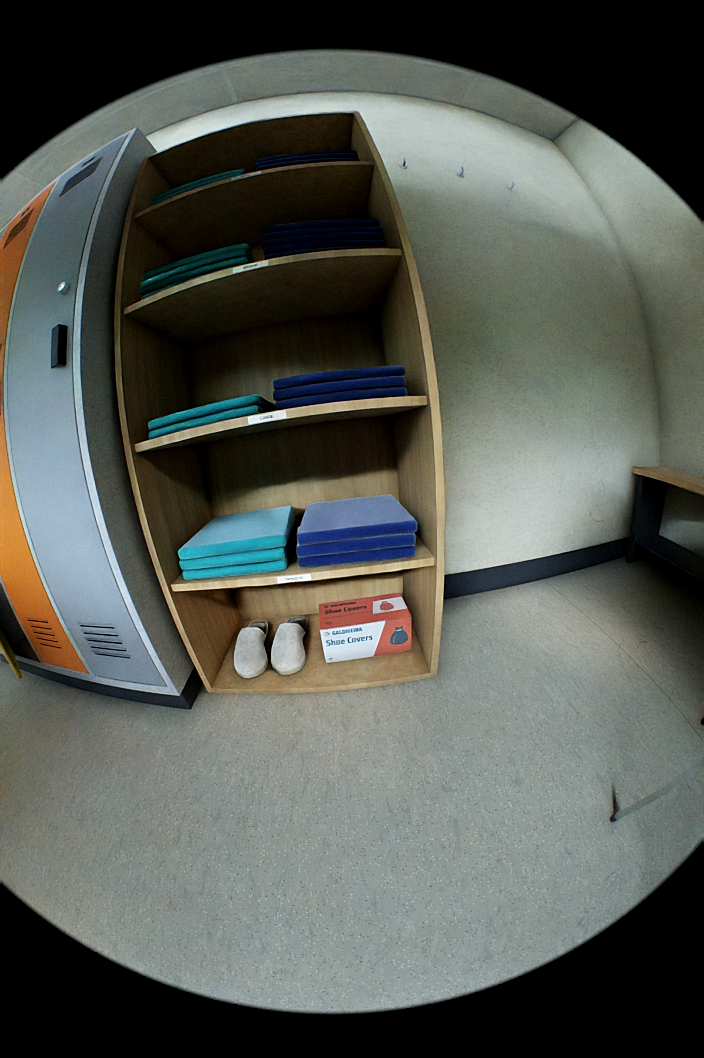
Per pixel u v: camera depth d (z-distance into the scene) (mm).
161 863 224
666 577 717
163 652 577
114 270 364
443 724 536
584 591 847
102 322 385
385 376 493
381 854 281
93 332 367
